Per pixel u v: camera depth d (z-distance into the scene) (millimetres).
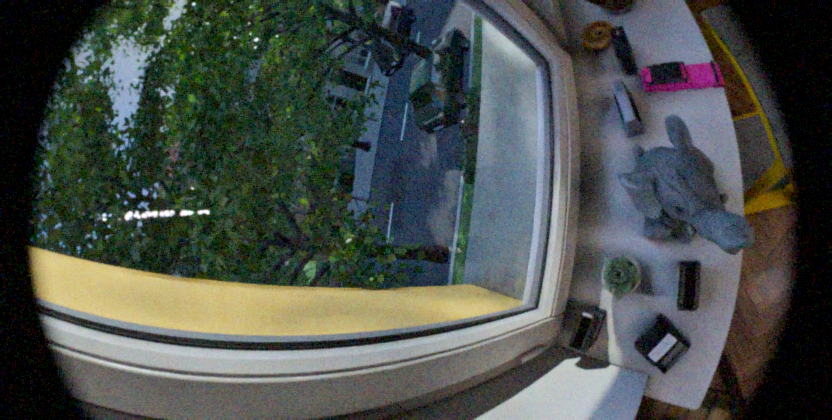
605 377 323
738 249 108
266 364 167
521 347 354
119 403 72
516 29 374
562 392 300
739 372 306
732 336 398
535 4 375
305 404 172
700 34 193
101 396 61
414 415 257
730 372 289
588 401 264
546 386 324
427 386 247
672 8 228
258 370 158
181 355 128
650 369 289
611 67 409
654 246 338
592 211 464
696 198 169
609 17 383
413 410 268
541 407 269
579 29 467
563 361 408
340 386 191
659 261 326
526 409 268
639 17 313
